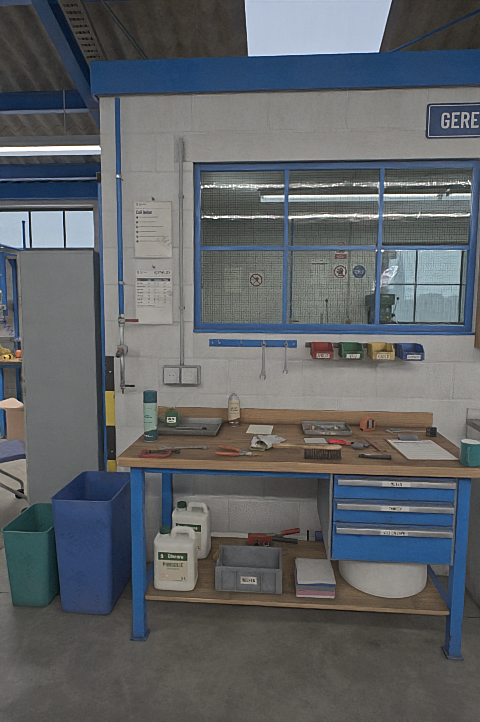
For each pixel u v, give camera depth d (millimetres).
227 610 2251
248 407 2548
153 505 2645
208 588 2091
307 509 2583
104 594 2192
